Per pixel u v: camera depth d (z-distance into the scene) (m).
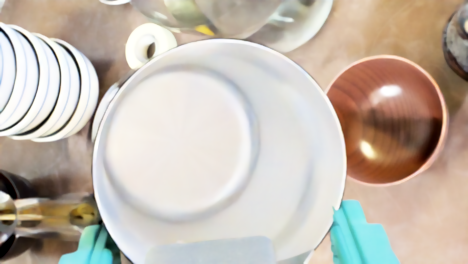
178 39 0.815
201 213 0.384
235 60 0.294
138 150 0.380
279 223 0.301
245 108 0.385
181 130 0.383
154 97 0.380
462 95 0.660
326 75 0.726
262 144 0.376
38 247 0.885
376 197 0.690
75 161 0.870
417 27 0.686
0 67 0.694
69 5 0.898
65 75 0.774
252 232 0.316
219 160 0.388
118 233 0.272
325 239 0.710
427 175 0.669
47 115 0.779
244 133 0.388
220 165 0.388
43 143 0.897
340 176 0.267
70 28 0.894
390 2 0.701
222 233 0.337
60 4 0.906
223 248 0.177
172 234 0.342
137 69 0.249
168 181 0.384
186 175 0.385
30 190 0.845
